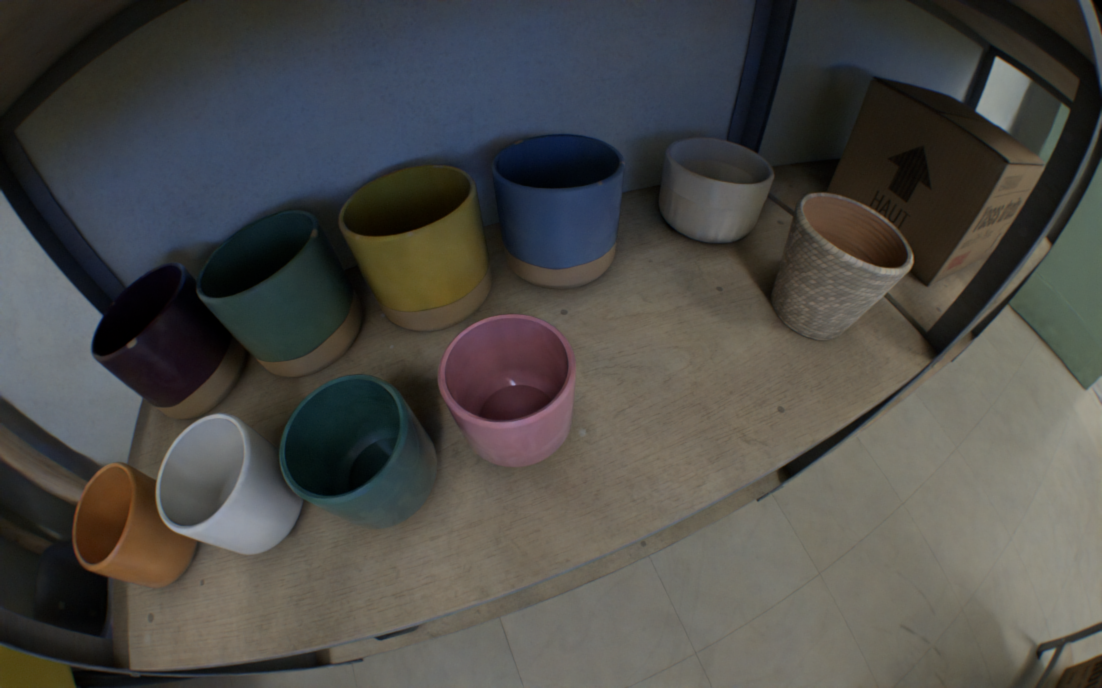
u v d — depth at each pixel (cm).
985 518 63.5
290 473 23.0
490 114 41.3
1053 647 31.0
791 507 75.8
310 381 38.3
